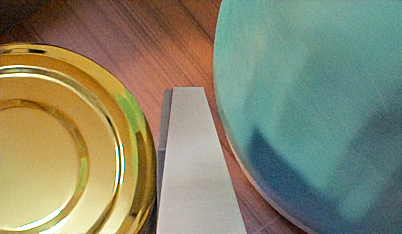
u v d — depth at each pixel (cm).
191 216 14.4
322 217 21.5
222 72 22.2
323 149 18.3
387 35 12.3
